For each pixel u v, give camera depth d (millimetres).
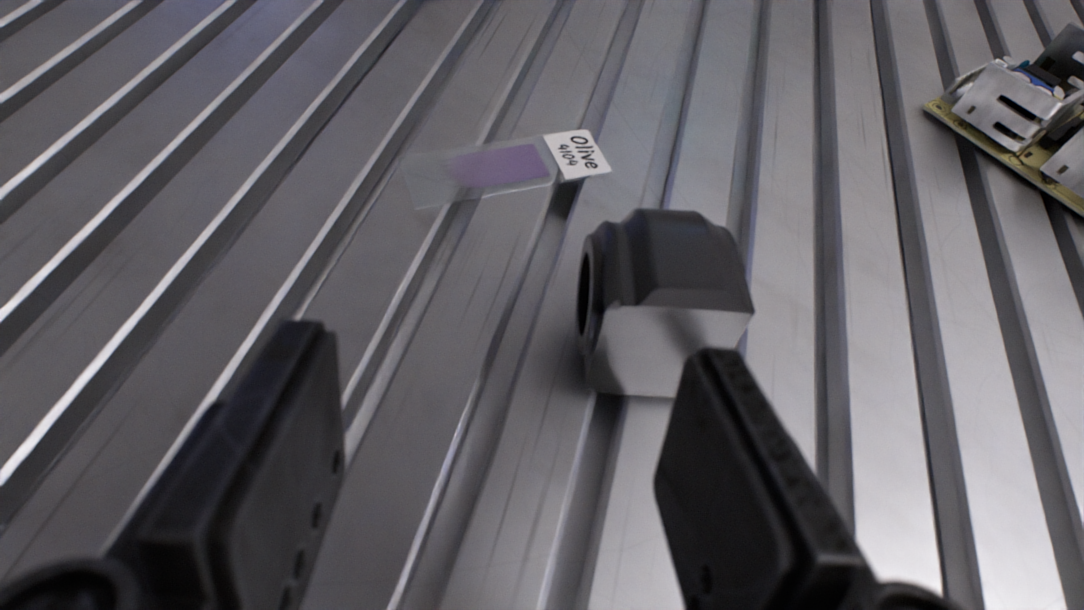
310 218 194
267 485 62
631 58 271
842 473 168
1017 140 250
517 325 194
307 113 224
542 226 212
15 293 166
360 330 172
